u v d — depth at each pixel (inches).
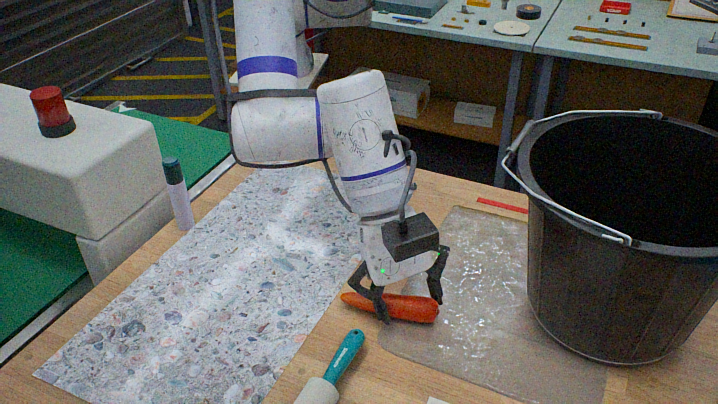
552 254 31.86
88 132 43.66
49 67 132.57
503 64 109.21
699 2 85.32
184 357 35.80
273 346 36.29
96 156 41.16
